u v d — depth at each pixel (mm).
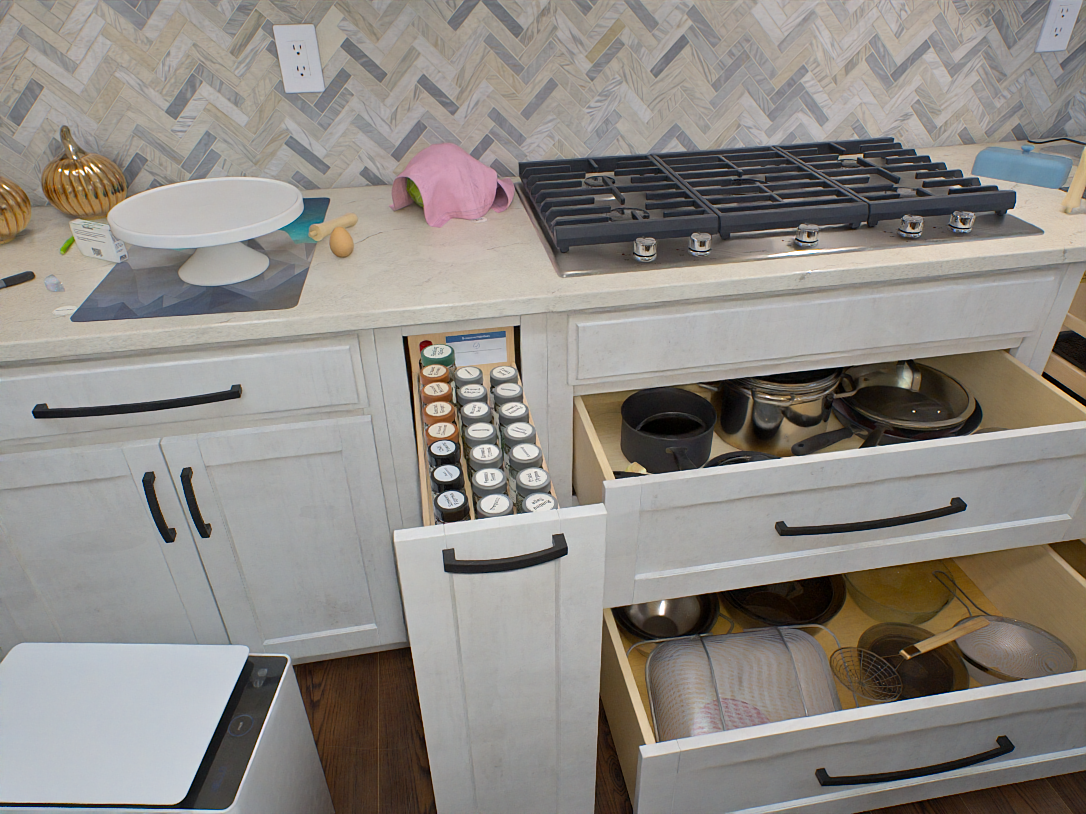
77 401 1206
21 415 1202
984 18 1765
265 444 1310
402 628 1615
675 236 1372
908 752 1252
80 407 1186
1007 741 1267
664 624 1580
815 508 1271
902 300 1387
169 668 1179
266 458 1326
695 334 1346
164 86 1540
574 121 1721
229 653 1200
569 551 910
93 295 1244
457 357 1345
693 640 1425
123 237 1173
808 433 1514
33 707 1127
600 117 1726
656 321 1317
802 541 1310
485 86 1647
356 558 1498
